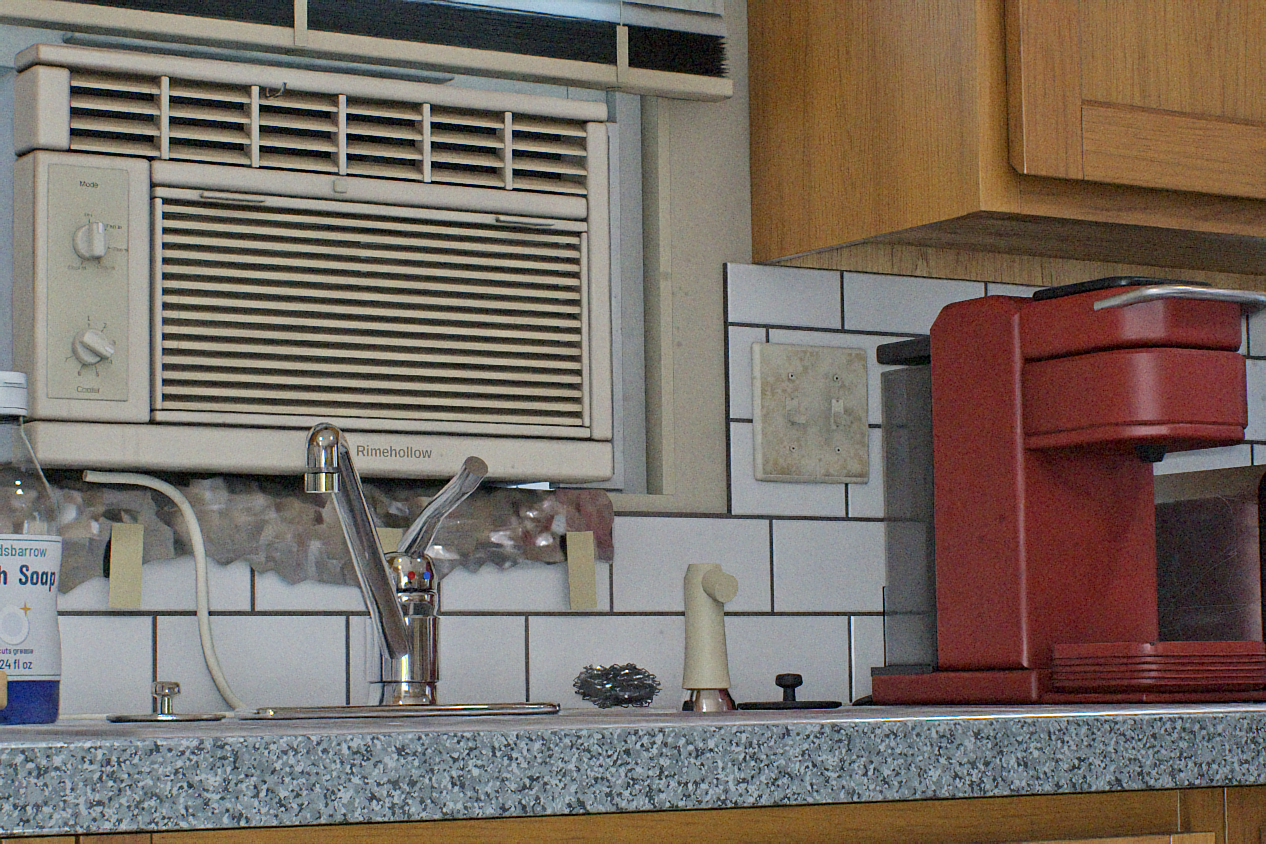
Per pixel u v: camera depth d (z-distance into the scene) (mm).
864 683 2446
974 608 2255
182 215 2118
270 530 2159
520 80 2297
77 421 2034
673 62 2364
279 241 2131
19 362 2038
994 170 2179
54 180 2034
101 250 2027
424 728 1555
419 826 1537
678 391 2381
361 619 2202
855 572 2450
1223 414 2153
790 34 2392
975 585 2255
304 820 1466
